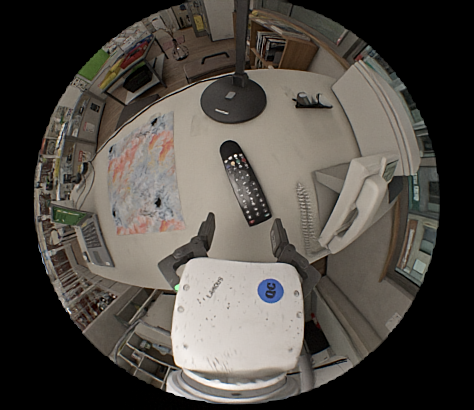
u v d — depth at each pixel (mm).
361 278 545
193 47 967
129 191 282
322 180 238
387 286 217
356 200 133
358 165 108
